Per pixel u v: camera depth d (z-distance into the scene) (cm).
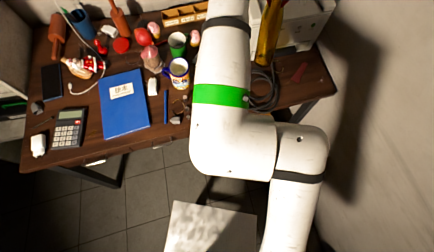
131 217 147.3
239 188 156.0
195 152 41.2
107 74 99.3
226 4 40.3
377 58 79.4
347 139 101.2
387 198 86.8
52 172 156.6
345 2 89.1
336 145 109.6
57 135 86.3
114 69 100.4
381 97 80.5
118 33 107.8
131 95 94.1
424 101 67.8
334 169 115.0
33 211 147.8
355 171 100.3
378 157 86.7
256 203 152.7
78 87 96.5
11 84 90.4
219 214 81.7
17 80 93.6
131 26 109.6
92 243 141.7
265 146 39.1
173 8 114.9
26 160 84.8
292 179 41.0
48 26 107.4
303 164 40.2
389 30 73.9
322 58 108.2
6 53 91.5
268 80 99.2
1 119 122.6
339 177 112.3
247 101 39.8
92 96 95.1
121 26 100.5
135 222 146.3
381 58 78.0
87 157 88.0
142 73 100.1
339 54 96.6
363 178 96.4
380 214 91.8
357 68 88.5
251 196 154.3
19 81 94.4
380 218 92.2
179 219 80.7
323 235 140.0
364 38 83.2
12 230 144.0
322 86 100.5
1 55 89.1
